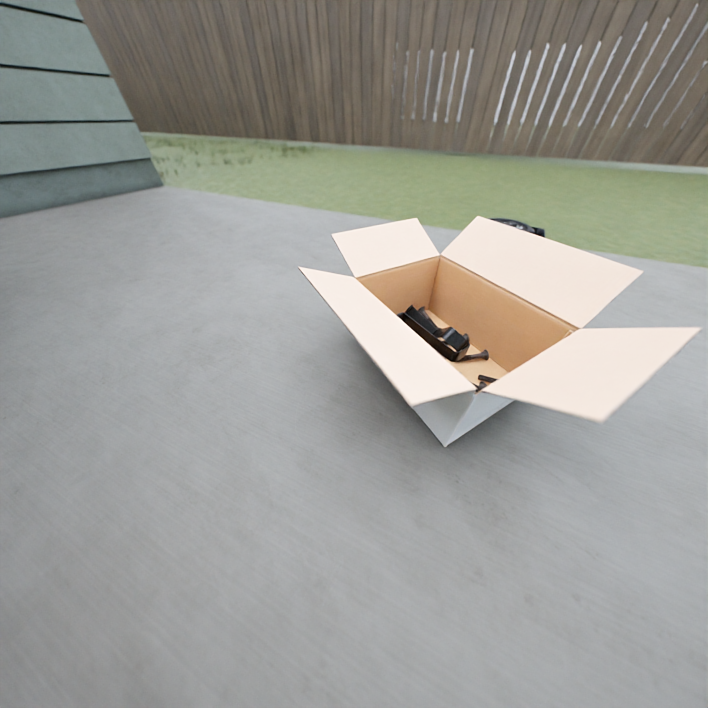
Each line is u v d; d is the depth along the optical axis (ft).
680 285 2.479
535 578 0.892
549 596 0.859
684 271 2.708
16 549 0.929
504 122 8.998
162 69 12.676
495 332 1.562
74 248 2.910
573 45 7.387
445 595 0.857
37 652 0.755
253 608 0.828
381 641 0.781
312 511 1.032
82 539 0.954
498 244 1.515
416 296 1.882
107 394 1.437
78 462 1.160
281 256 2.834
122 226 3.473
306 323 1.946
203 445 1.227
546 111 8.429
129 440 1.240
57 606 0.825
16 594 0.844
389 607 0.835
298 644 0.774
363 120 10.658
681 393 1.504
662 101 7.395
